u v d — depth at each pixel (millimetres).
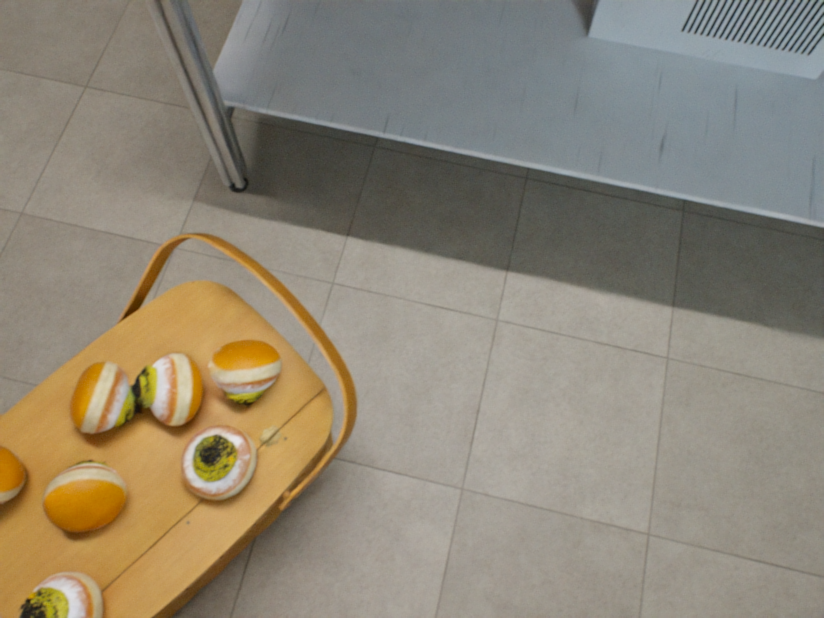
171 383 867
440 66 1197
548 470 1175
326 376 1231
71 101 1442
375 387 1225
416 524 1141
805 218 1095
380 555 1123
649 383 1233
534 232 1341
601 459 1183
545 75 1192
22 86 1454
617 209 1362
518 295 1292
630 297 1293
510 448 1188
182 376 872
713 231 1346
